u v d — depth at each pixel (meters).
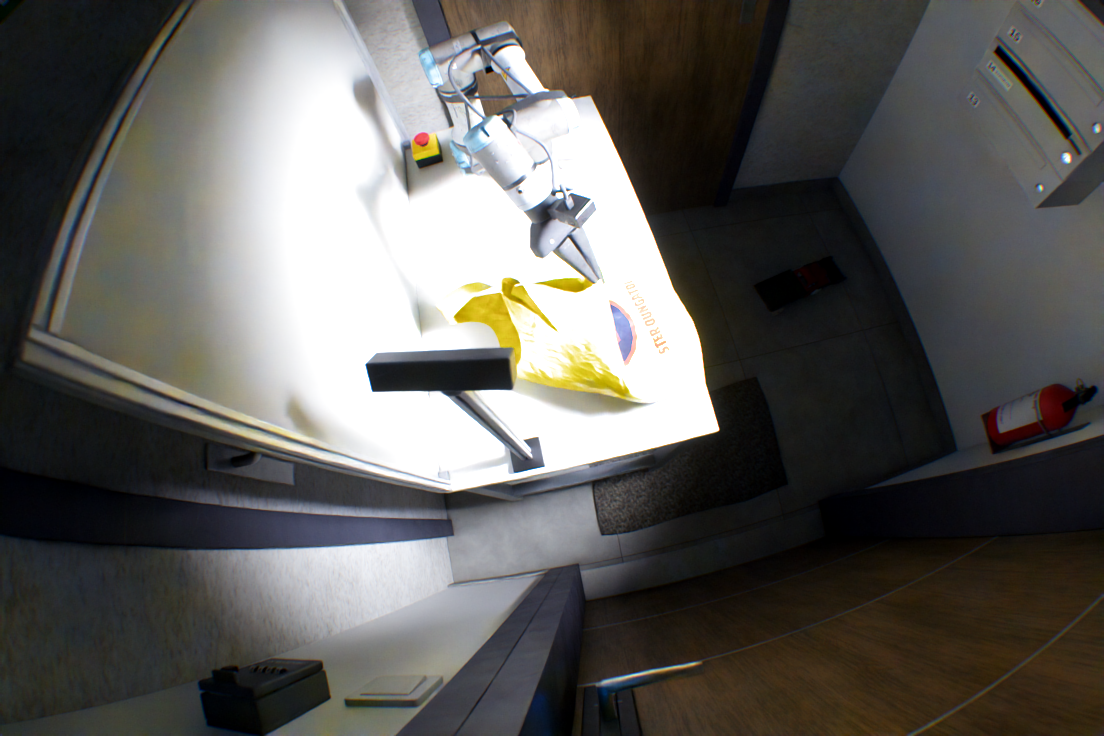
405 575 1.164
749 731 0.372
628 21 0.990
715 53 1.100
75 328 0.194
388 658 0.557
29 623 0.232
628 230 0.989
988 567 0.486
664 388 0.785
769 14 0.946
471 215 1.064
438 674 0.464
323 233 0.588
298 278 0.499
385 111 1.038
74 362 0.180
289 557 0.708
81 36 0.328
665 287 0.851
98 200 0.216
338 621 0.790
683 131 1.415
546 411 0.889
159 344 0.269
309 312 0.513
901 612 0.512
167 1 0.486
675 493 1.516
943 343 1.315
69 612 0.284
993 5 0.591
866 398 1.500
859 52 1.067
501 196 1.070
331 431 0.506
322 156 0.619
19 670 0.199
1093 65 0.311
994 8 0.594
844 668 0.429
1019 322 0.917
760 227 1.790
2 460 0.248
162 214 0.283
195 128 0.326
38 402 0.303
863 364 1.542
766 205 1.820
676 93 1.249
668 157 1.538
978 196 0.970
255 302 0.404
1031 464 0.500
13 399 0.272
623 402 0.872
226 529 0.543
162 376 0.267
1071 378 0.728
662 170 1.604
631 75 1.172
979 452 0.990
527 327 0.818
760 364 1.613
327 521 0.818
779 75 1.194
